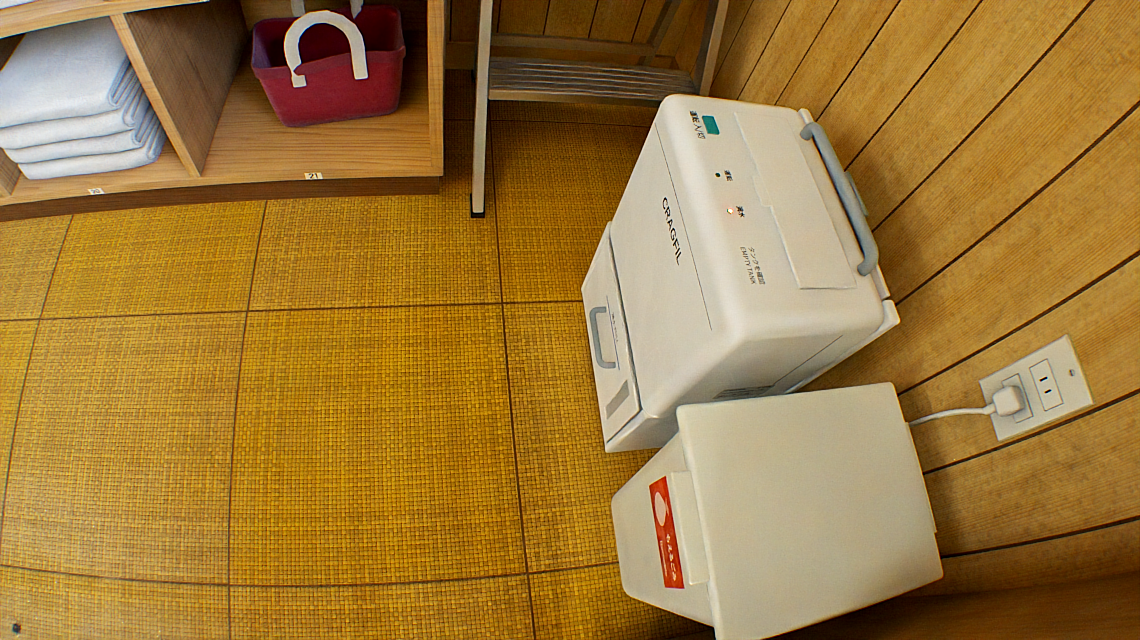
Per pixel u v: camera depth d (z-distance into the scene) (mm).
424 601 719
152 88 647
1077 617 271
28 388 709
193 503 707
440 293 943
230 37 903
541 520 803
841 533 468
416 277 949
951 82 509
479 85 866
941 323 558
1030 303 439
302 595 687
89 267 830
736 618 419
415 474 800
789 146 561
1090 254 370
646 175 637
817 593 439
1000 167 462
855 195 540
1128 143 319
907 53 568
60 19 498
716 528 453
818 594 438
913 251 597
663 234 594
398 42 885
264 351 836
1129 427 330
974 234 505
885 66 608
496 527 787
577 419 886
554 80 893
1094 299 368
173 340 810
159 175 820
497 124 1147
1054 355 406
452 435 838
